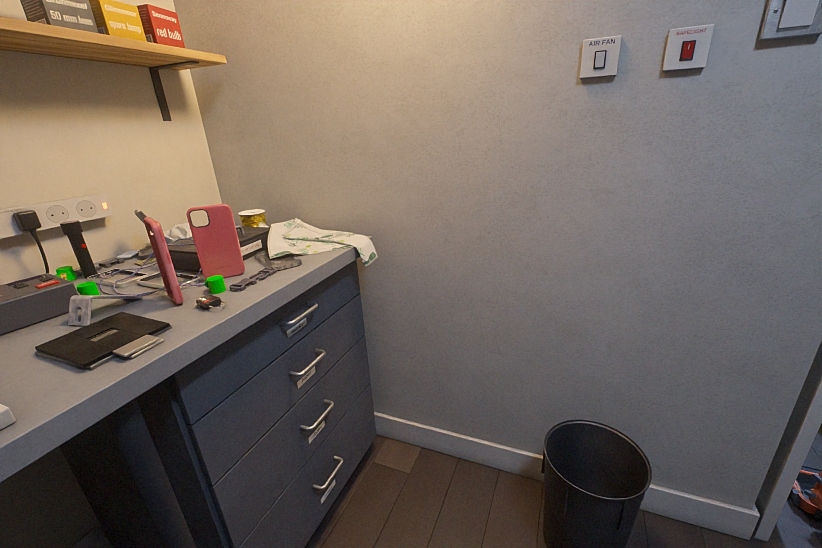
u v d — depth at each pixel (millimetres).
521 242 970
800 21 637
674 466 1036
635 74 758
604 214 872
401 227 1086
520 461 1217
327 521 1127
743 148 736
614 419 1052
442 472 1267
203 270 795
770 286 802
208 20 1078
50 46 778
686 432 988
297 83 1045
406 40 897
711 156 760
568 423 1027
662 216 830
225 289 756
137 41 844
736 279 820
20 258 847
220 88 1147
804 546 998
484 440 1258
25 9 768
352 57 961
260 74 1078
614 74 763
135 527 923
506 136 891
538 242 953
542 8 776
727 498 1011
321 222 1187
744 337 856
